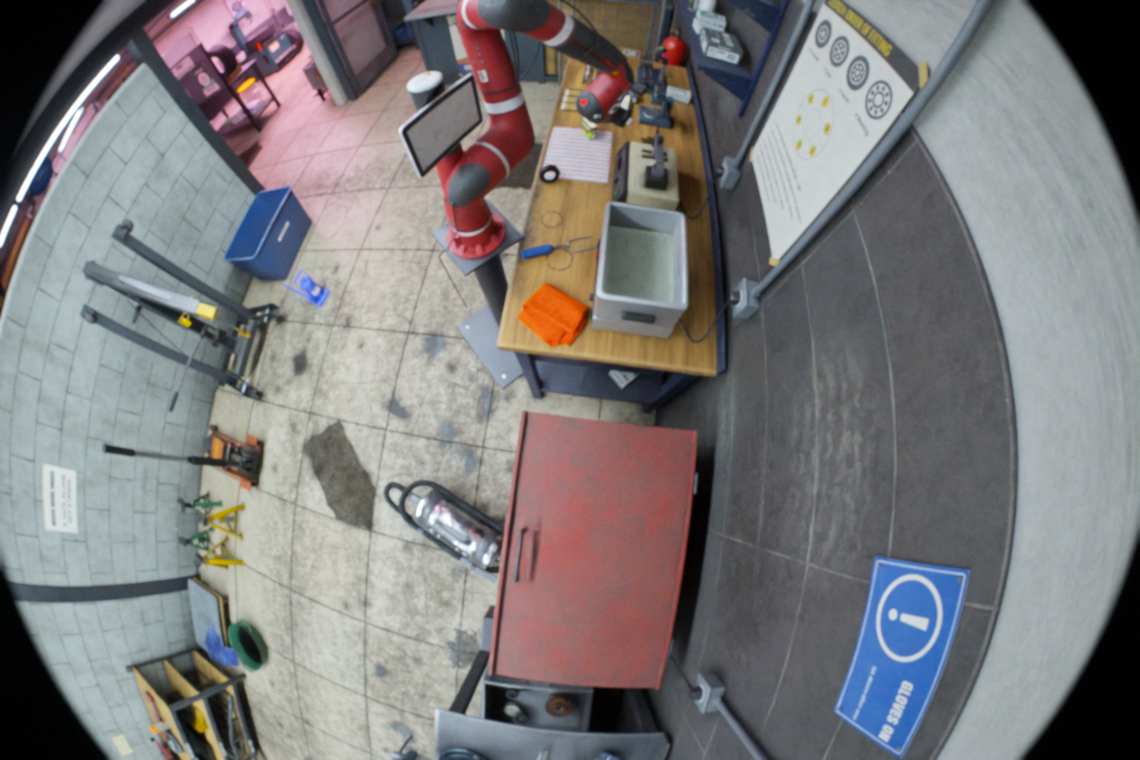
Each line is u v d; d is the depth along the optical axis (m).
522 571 0.896
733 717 0.494
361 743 1.322
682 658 0.889
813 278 0.603
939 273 0.283
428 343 2.047
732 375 0.990
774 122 0.710
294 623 1.560
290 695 1.379
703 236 1.201
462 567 1.722
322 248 2.256
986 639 0.108
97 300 0.777
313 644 1.531
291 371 2.003
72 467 0.574
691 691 0.629
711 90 1.207
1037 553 0.091
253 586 1.603
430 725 1.423
